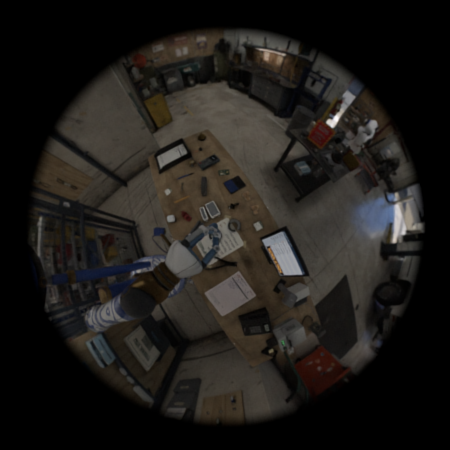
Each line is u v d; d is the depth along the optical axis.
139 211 1.765
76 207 0.637
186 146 0.845
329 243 1.617
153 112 1.743
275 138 2.052
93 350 0.250
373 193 1.835
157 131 2.186
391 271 1.365
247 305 0.637
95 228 0.927
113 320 0.130
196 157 0.839
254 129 2.105
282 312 0.618
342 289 1.432
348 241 1.609
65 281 0.152
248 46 1.098
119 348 0.459
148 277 0.170
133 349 0.541
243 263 0.689
